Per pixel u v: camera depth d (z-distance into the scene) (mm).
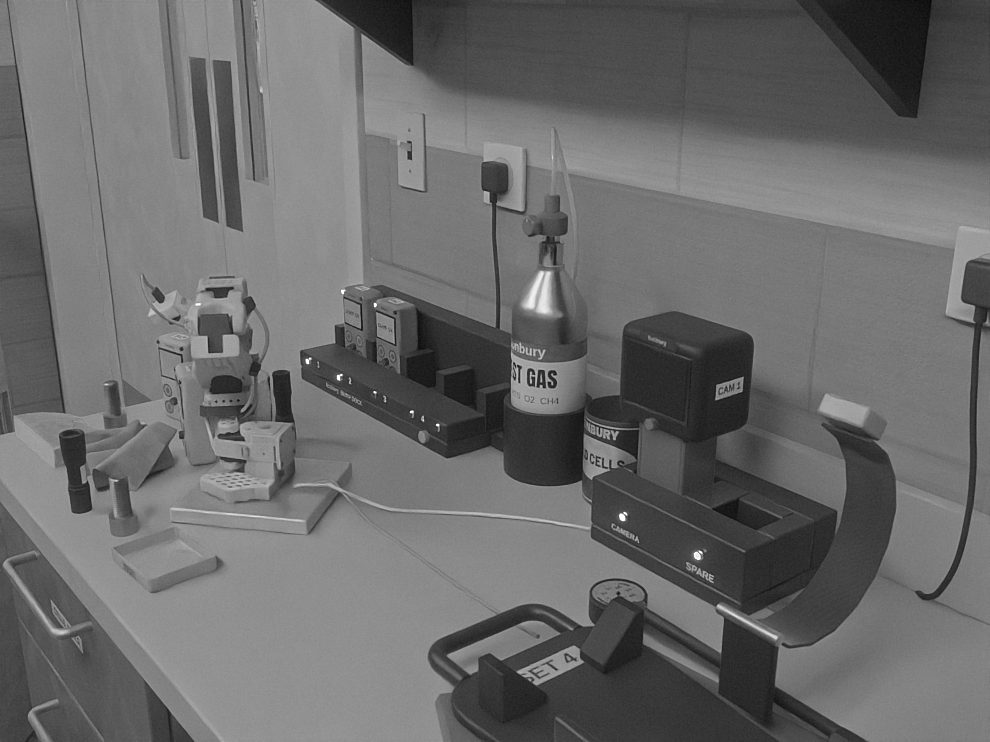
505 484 1332
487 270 1585
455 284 1656
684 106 1234
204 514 1224
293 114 2262
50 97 3152
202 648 1005
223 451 1266
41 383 3467
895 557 1109
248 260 2577
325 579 1121
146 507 1273
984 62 955
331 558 1161
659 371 1106
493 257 1511
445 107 1584
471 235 1598
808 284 1149
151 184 2959
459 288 1653
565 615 985
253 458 1256
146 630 1032
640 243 1330
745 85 1160
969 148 981
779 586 1073
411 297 1651
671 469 1143
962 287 977
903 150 1032
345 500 1291
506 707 837
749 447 1232
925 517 1071
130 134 3005
